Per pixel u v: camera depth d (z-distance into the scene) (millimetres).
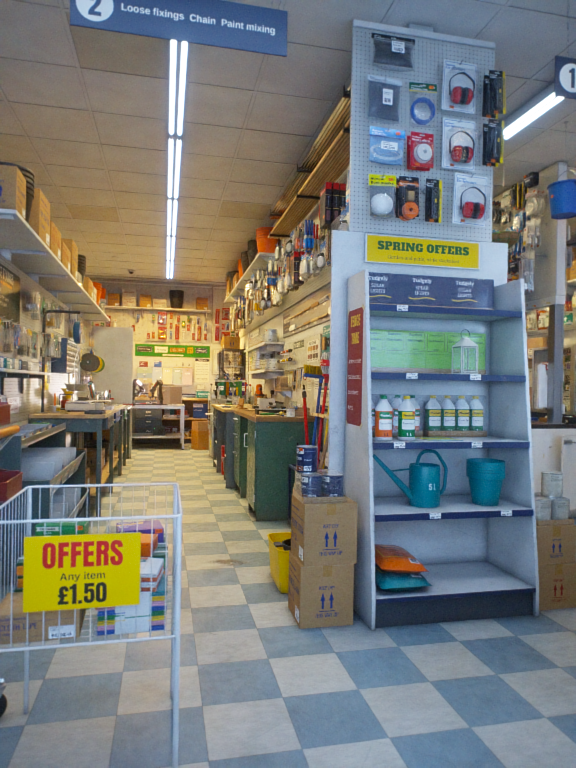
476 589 2808
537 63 3562
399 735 1856
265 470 4767
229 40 2362
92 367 7108
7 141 4839
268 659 2357
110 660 2328
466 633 2639
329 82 3819
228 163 5241
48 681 2156
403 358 3069
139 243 8287
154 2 2295
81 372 7521
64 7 3099
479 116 3264
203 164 5275
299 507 2757
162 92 3985
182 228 7458
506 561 3095
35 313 4537
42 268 4671
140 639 1530
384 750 1778
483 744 1816
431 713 1985
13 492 2658
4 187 3173
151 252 8840
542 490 3109
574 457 4969
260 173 5480
